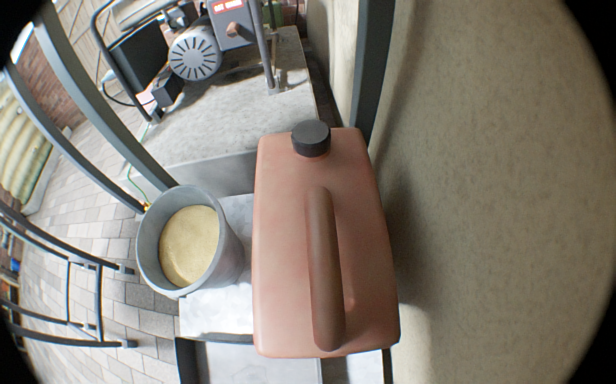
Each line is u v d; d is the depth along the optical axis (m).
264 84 0.703
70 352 0.353
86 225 0.774
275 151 0.271
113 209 0.806
